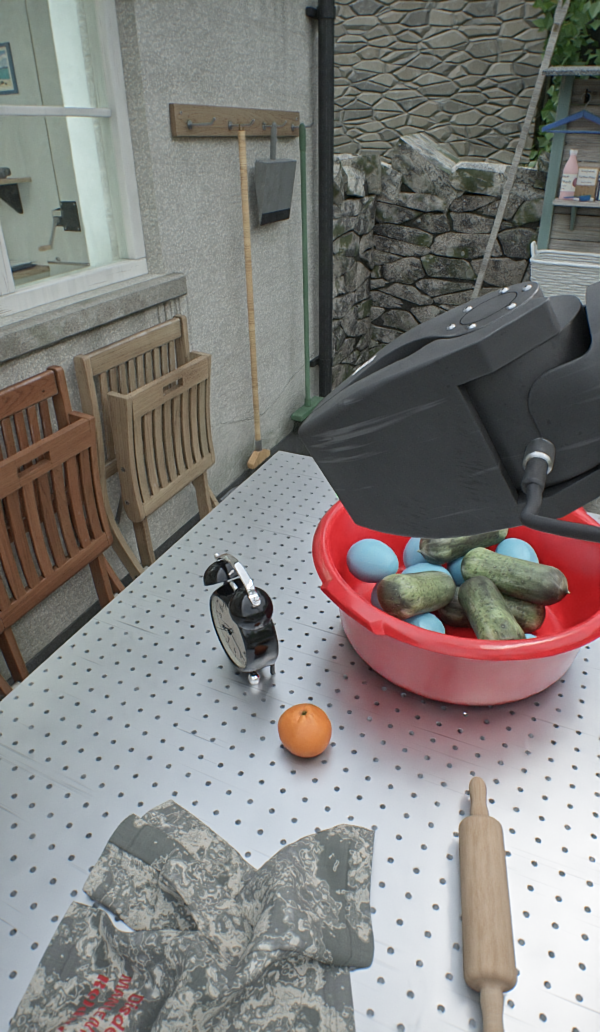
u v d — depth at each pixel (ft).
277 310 8.708
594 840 1.906
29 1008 1.512
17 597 4.733
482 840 1.780
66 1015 1.485
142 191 5.927
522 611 2.633
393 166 11.055
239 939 1.614
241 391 8.271
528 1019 1.499
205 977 1.431
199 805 2.034
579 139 9.410
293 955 1.541
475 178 10.434
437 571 2.642
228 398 8.001
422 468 0.851
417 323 12.277
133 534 6.762
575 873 1.818
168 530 7.377
